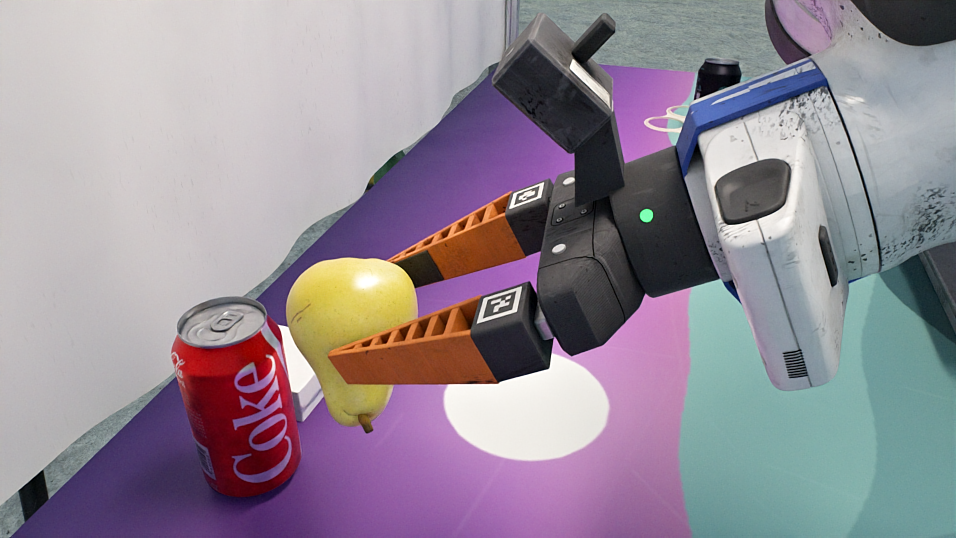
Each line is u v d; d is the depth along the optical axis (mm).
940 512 439
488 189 847
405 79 918
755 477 463
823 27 291
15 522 1385
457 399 526
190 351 386
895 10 225
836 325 234
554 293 264
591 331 270
